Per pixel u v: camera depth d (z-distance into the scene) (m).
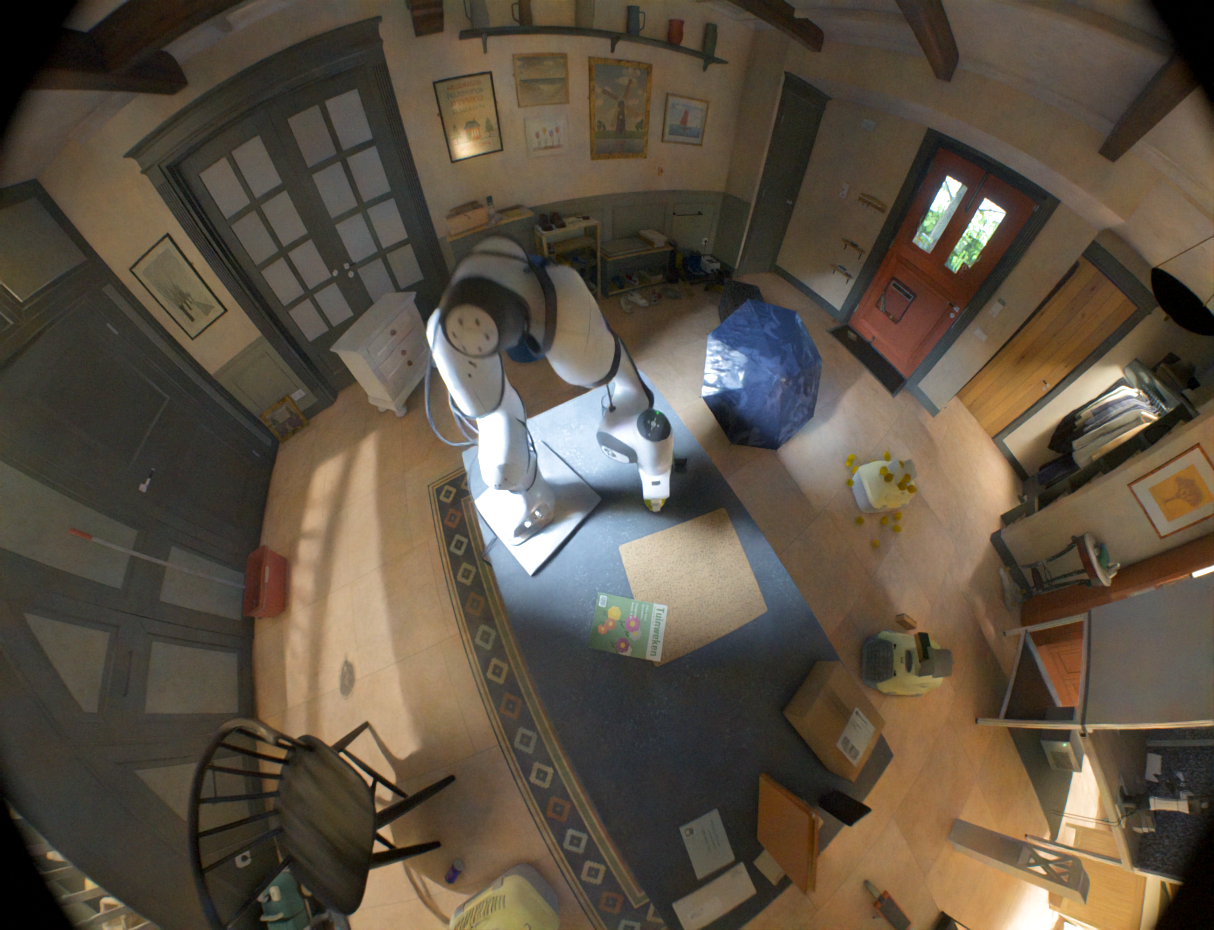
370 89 0.881
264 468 1.705
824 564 1.562
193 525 0.872
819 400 2.290
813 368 1.718
